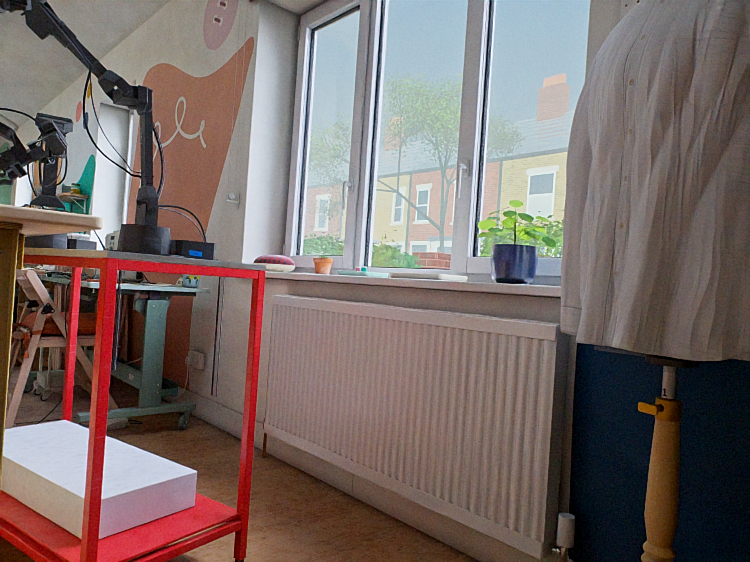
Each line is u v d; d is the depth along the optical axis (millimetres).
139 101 1431
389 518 1930
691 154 909
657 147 941
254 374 1541
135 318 3960
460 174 2060
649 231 930
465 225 2086
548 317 1555
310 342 2223
